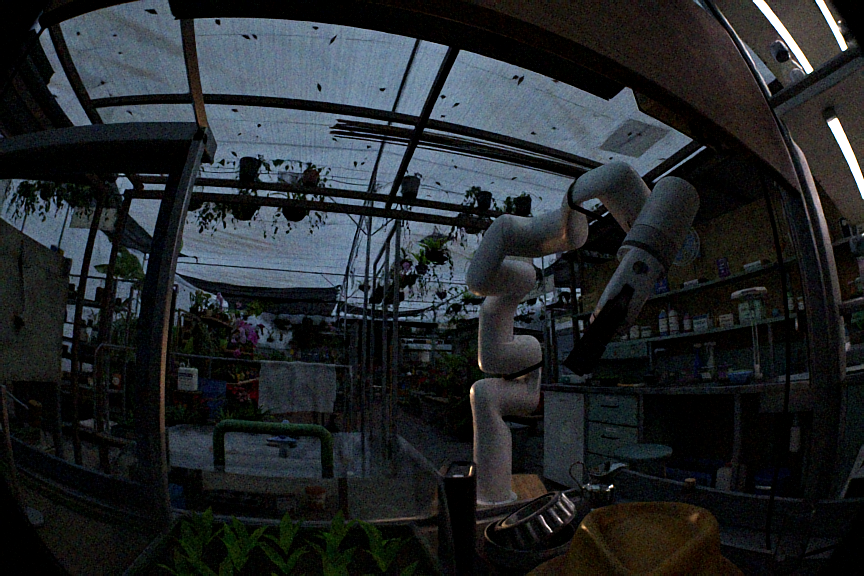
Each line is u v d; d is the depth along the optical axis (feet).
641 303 1.252
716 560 0.571
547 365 11.546
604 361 10.058
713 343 6.378
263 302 37.084
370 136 7.797
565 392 8.832
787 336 0.948
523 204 11.285
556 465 8.699
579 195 1.741
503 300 2.727
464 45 0.738
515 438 10.321
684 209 1.351
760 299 5.278
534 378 2.716
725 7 1.695
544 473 9.143
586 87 0.849
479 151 8.472
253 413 6.515
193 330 15.924
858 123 0.989
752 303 4.945
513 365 2.691
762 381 4.267
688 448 6.582
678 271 7.947
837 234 3.880
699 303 7.259
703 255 7.220
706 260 7.130
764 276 5.601
